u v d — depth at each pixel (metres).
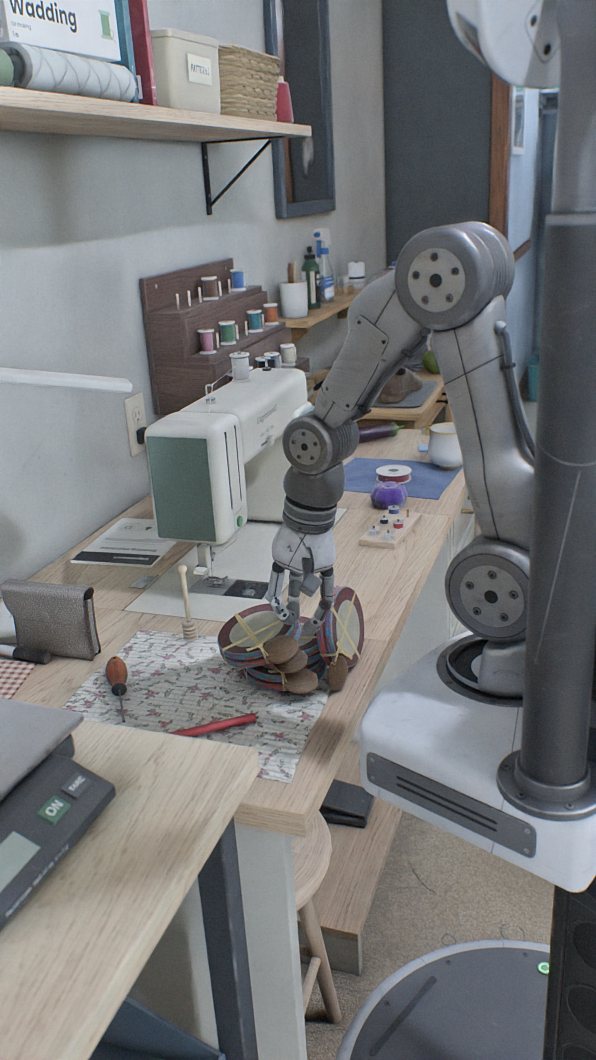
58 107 1.051
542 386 0.598
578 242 0.547
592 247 0.545
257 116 1.679
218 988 0.832
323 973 1.413
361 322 0.823
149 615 1.267
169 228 1.789
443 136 3.287
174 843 0.662
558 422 0.593
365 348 0.833
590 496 0.607
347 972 1.561
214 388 1.715
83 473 1.553
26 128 1.270
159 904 0.607
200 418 1.247
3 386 1.328
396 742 0.799
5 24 1.005
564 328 0.569
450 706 0.843
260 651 1.023
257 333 1.931
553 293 0.569
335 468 0.939
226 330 1.802
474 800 0.749
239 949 0.818
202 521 1.244
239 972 0.823
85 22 1.128
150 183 1.703
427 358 2.628
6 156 1.298
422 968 1.277
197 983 1.017
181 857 0.648
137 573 1.410
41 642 1.167
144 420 1.737
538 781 0.701
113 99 1.206
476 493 0.811
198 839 0.665
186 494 1.237
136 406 1.703
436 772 0.770
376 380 0.857
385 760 0.808
